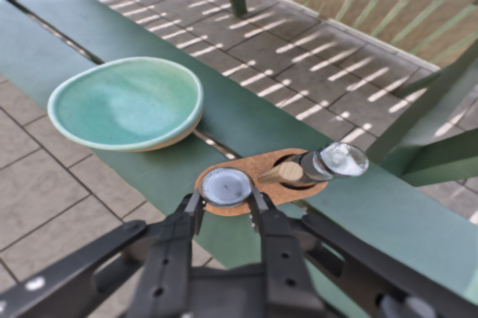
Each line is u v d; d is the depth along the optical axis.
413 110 0.355
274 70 0.844
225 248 0.178
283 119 0.241
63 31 0.289
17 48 0.271
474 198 0.640
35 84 0.246
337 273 0.064
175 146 0.218
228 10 1.012
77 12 0.309
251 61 0.860
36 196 0.580
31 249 0.521
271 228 0.069
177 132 0.150
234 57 0.869
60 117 0.155
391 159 0.262
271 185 0.175
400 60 0.908
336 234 0.066
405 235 0.190
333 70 0.861
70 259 0.051
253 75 0.825
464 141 0.221
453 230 0.194
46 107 0.232
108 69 0.183
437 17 0.709
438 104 0.307
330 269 0.066
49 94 0.240
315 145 0.227
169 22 0.949
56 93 0.157
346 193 0.205
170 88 0.213
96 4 0.320
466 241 0.190
